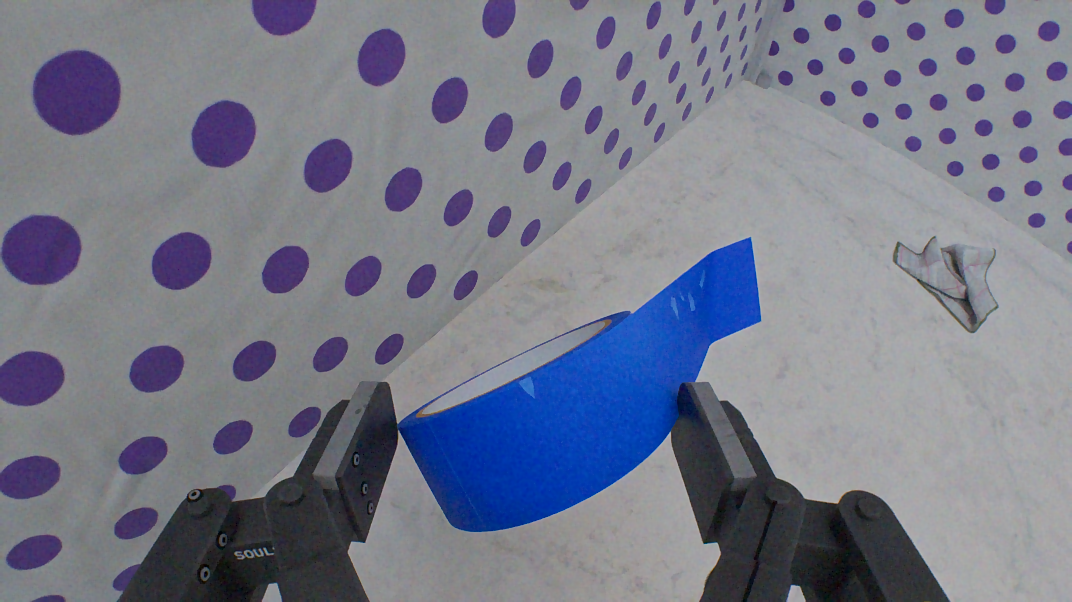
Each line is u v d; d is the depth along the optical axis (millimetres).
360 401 109
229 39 123
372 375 304
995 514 255
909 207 484
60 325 120
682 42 401
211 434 207
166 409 176
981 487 269
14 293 103
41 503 136
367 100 185
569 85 300
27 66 80
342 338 259
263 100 147
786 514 75
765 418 309
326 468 88
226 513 74
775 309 371
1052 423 301
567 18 255
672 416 117
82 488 151
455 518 112
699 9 390
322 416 281
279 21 133
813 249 420
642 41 341
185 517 72
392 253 256
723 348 345
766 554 68
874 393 322
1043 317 384
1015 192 469
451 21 193
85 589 171
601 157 402
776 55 610
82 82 94
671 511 270
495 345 340
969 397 320
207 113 132
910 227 459
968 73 437
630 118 405
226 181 152
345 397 291
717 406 107
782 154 524
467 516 107
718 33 463
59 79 88
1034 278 425
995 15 376
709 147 517
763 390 323
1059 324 379
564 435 99
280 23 134
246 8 122
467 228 302
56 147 97
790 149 534
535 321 354
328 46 155
